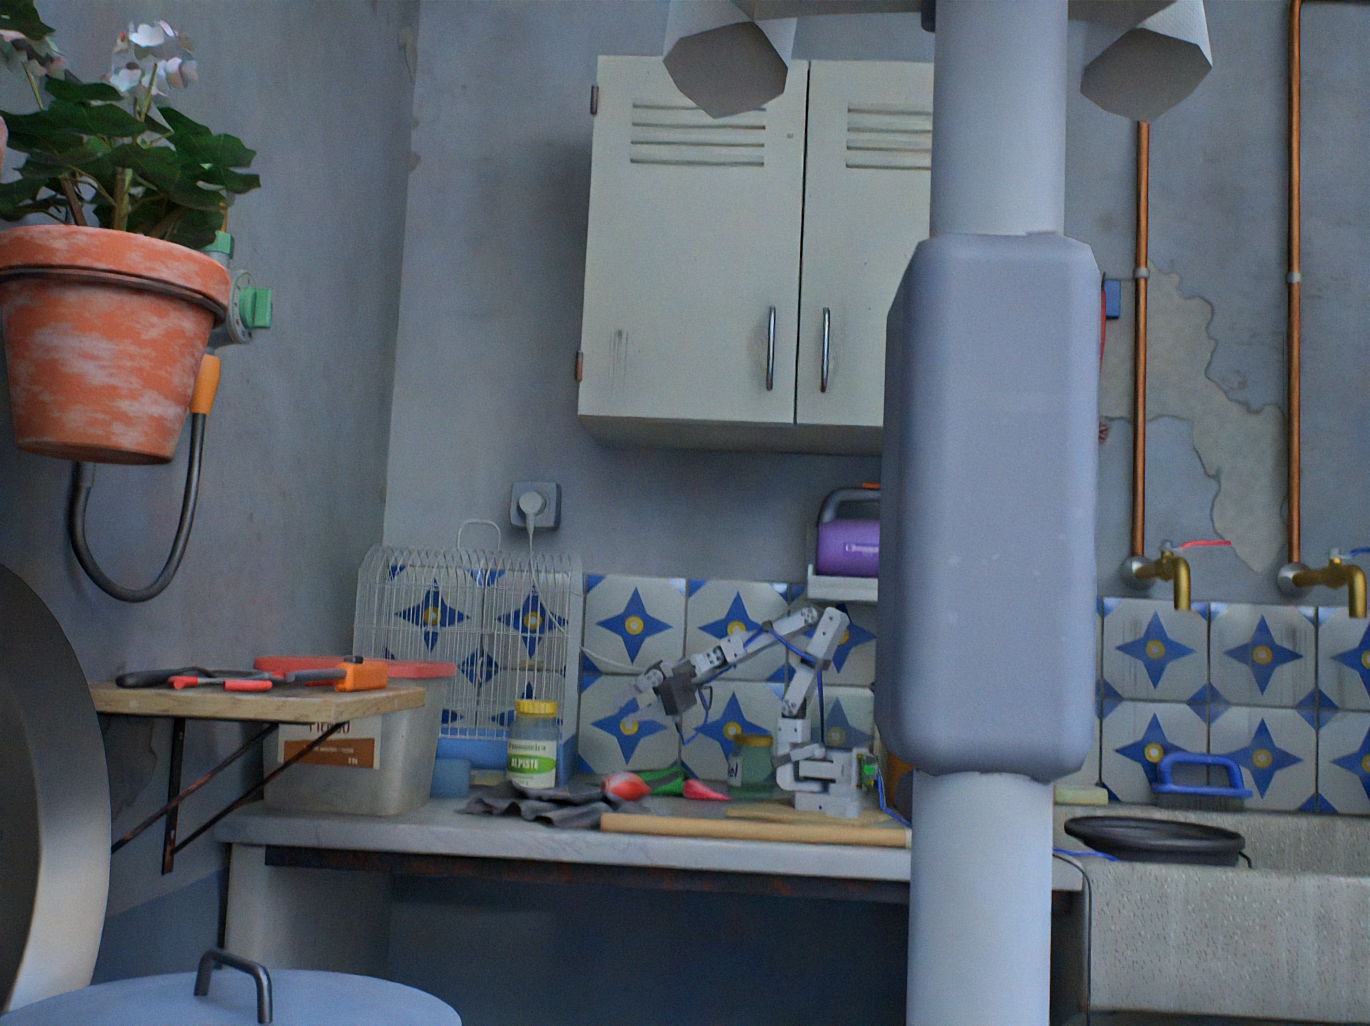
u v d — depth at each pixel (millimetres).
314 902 1633
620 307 1801
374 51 1915
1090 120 2064
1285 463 1991
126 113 893
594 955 1973
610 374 1792
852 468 2028
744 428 1817
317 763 1471
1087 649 341
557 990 1970
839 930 1957
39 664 1010
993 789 341
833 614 1625
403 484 2064
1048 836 348
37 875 1019
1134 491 1977
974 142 361
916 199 1793
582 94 2114
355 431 1900
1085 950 1364
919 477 348
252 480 1525
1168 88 519
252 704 1082
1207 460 1998
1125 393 2015
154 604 1291
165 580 1202
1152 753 1949
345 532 1874
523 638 2017
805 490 2029
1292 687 1948
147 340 914
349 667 1209
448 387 2076
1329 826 1869
